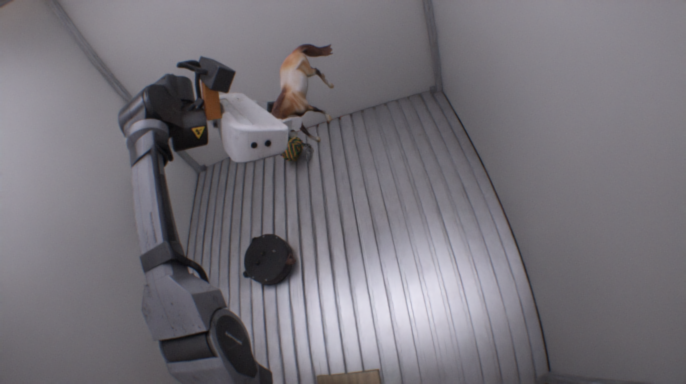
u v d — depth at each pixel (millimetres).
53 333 249
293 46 675
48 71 334
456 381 431
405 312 546
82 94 471
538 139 350
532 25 251
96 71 521
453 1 456
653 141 117
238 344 216
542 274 419
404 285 589
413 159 738
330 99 844
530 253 469
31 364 161
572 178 278
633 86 125
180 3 492
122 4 423
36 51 279
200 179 974
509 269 528
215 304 219
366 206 708
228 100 426
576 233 287
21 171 266
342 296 605
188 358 189
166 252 204
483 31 397
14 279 199
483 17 371
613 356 169
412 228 641
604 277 217
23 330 178
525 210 464
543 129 326
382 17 634
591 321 240
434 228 624
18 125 256
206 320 196
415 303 549
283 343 578
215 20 563
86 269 413
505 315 478
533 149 375
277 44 662
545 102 297
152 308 198
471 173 678
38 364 176
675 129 87
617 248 191
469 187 648
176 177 858
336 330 566
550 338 380
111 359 373
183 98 338
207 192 922
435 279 563
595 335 224
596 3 125
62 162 399
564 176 298
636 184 152
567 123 260
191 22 546
